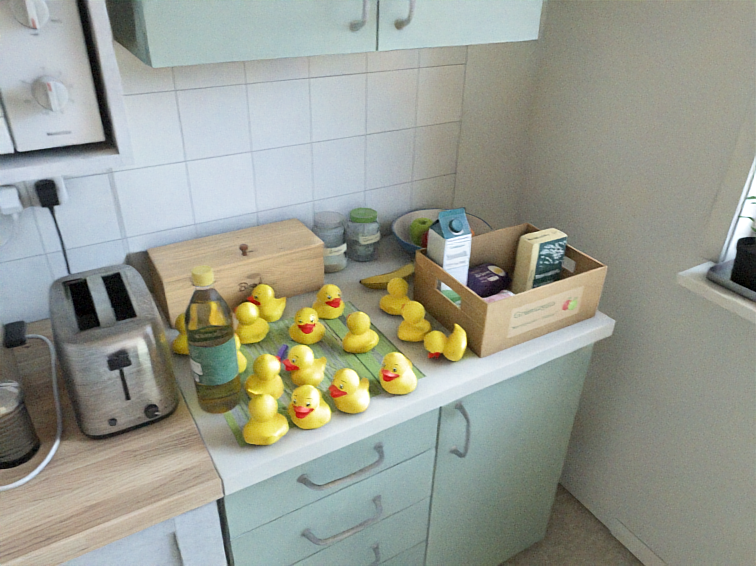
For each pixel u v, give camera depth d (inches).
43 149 33.14
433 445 48.72
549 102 66.53
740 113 49.16
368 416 41.08
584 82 61.81
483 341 46.20
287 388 43.33
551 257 52.33
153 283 52.37
